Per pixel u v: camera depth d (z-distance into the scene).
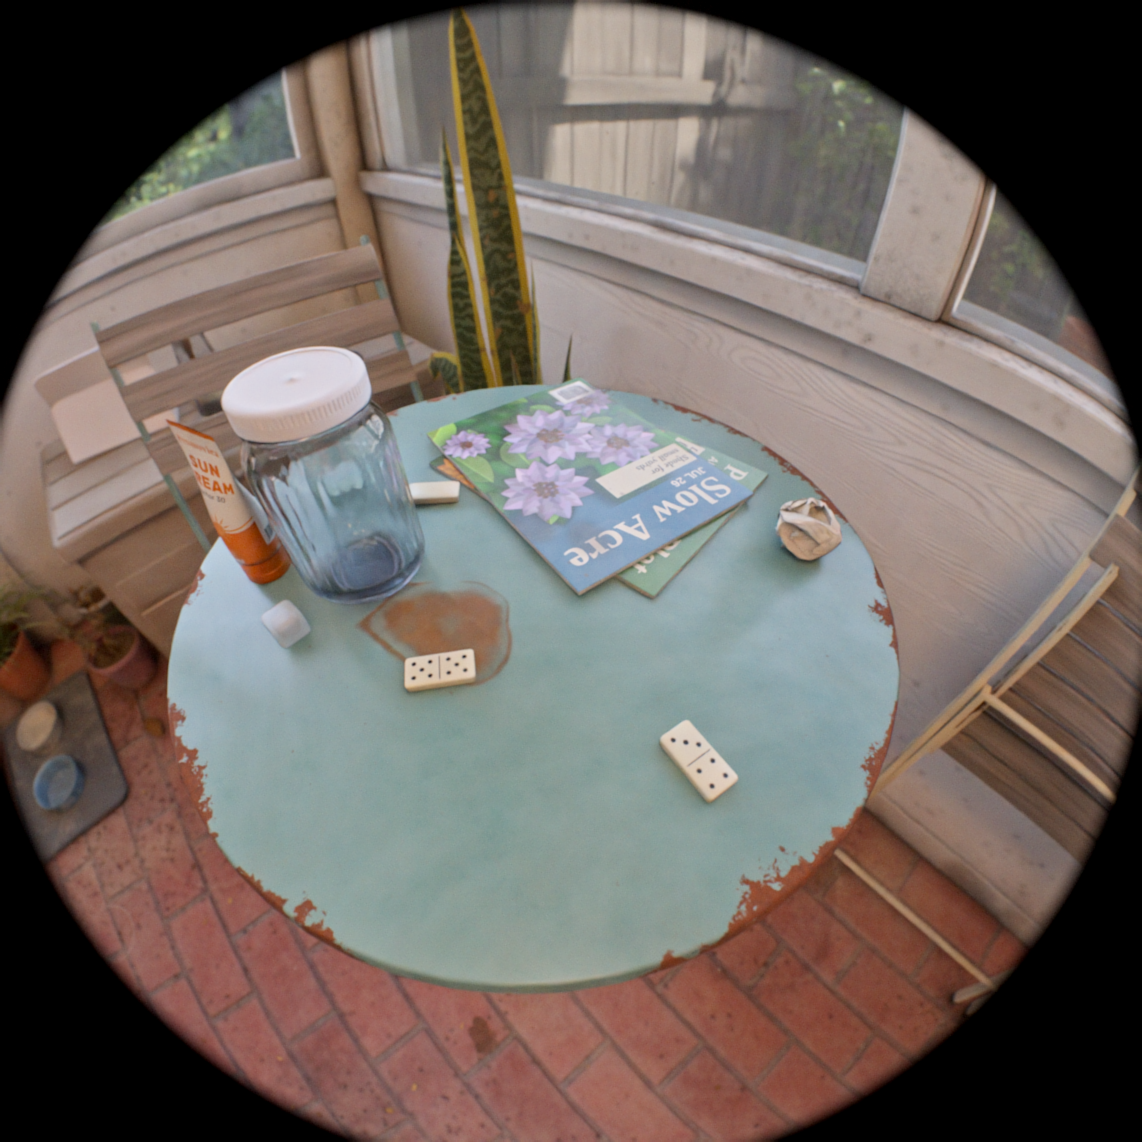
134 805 0.960
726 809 0.297
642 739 0.327
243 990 0.759
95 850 0.889
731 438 0.545
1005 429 0.481
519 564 0.427
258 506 0.377
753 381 0.700
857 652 0.367
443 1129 0.642
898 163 0.426
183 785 0.994
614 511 0.454
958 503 0.567
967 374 0.467
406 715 0.338
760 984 0.779
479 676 0.357
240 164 1.002
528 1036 0.738
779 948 0.815
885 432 0.594
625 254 0.708
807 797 0.300
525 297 0.816
